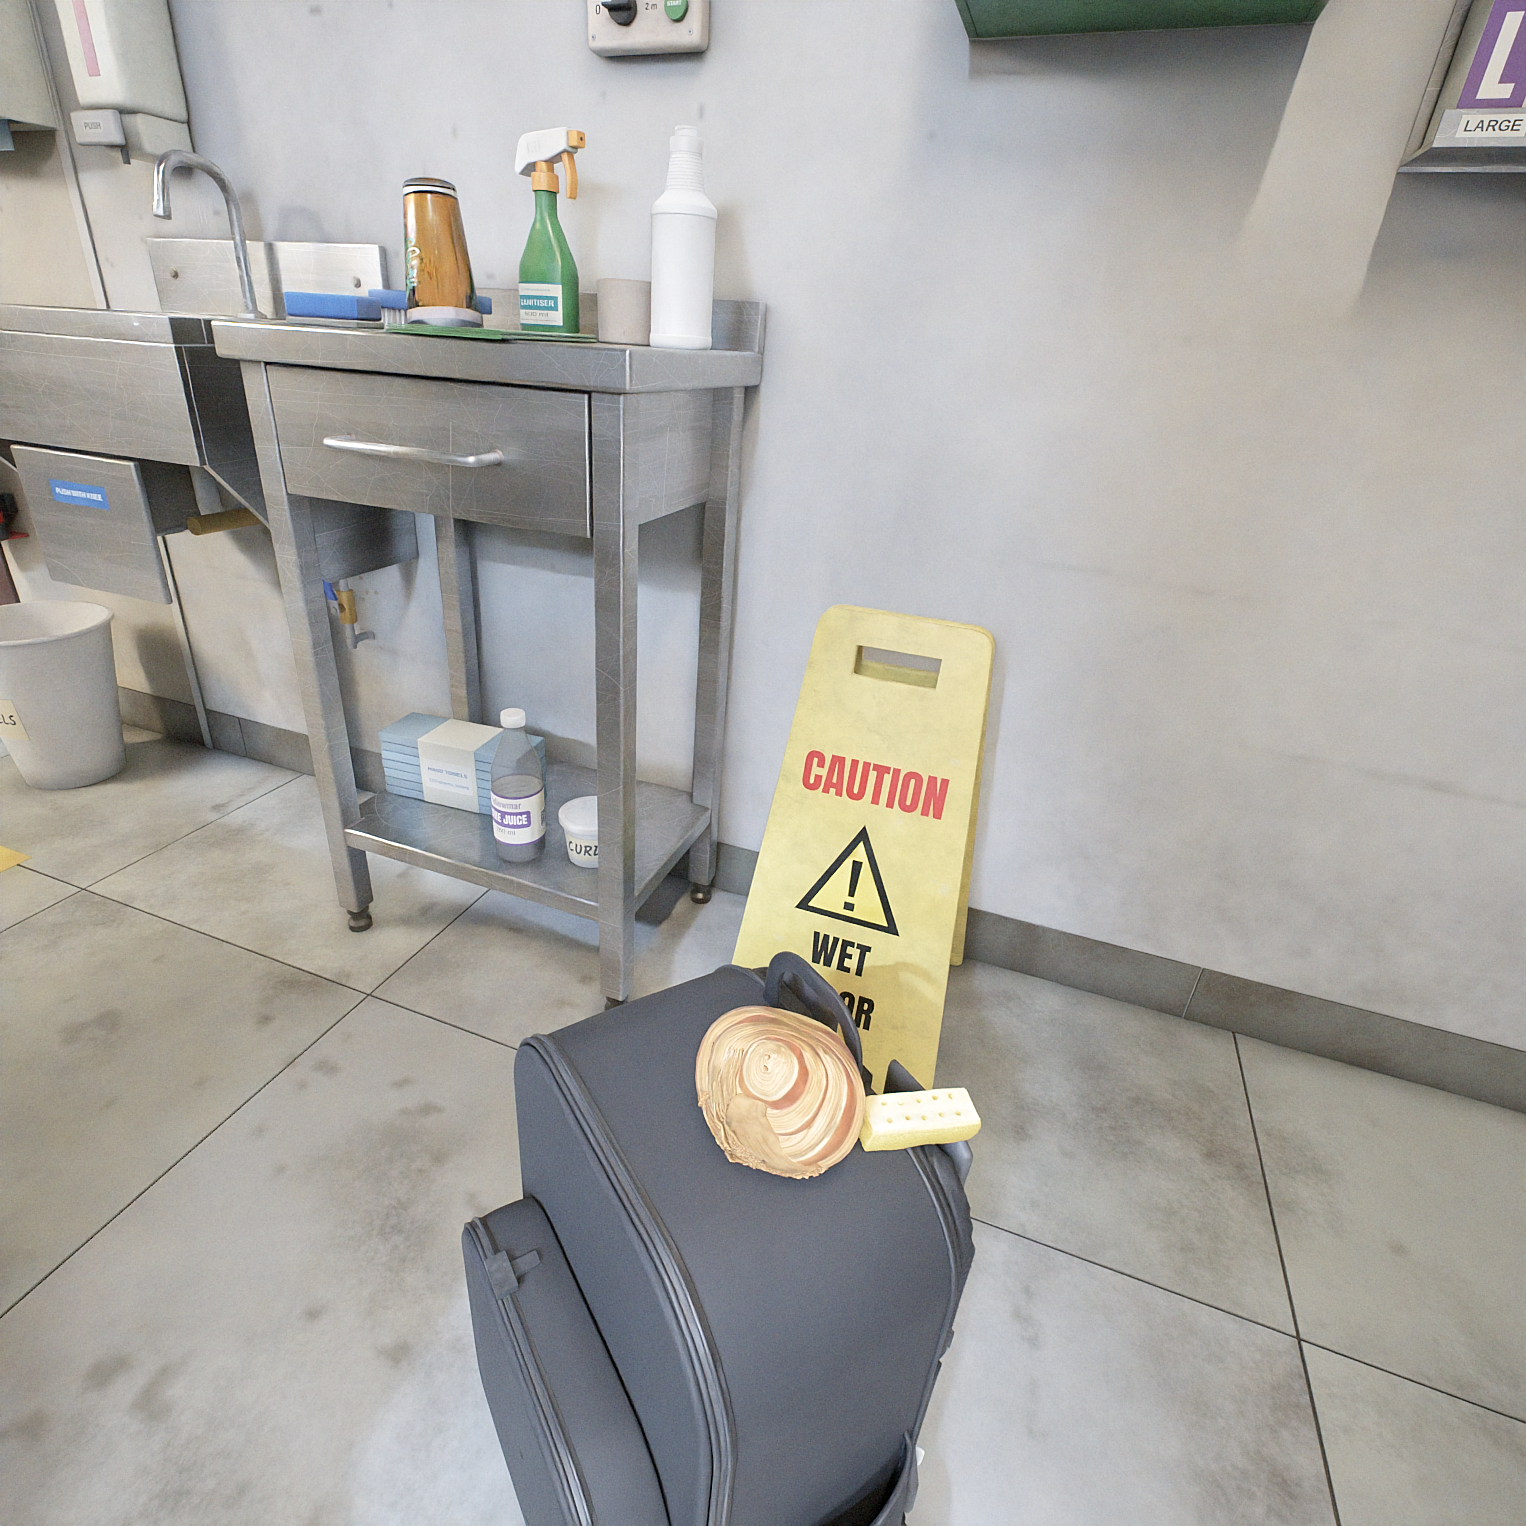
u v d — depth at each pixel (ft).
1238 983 4.017
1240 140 2.837
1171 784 3.769
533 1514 1.807
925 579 3.805
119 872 4.771
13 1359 2.558
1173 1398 2.646
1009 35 2.911
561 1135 1.693
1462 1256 3.136
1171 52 2.812
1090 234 3.086
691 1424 1.329
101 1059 3.588
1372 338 2.916
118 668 6.218
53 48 4.348
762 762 4.507
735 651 4.301
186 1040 3.708
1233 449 3.189
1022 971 4.425
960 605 3.794
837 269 3.435
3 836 5.022
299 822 5.348
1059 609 3.646
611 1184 1.504
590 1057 1.754
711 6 3.232
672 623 4.369
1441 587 3.124
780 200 3.410
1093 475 3.394
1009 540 3.609
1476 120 2.403
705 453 3.676
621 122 3.510
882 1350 1.498
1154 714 3.676
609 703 3.231
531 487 2.981
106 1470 2.328
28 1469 2.321
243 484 3.669
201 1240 2.917
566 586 4.515
